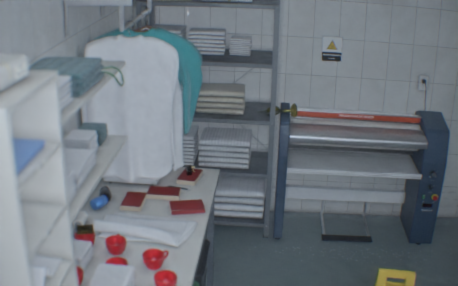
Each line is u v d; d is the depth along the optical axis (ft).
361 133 13.599
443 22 13.978
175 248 8.875
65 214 6.148
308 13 14.283
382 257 14.010
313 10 14.243
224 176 15.642
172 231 9.204
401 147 13.335
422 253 14.137
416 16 14.008
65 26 8.881
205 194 10.631
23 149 5.418
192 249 8.862
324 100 15.050
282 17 14.386
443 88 14.597
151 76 9.567
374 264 13.720
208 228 11.989
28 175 5.046
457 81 14.485
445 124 13.725
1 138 4.602
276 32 13.032
